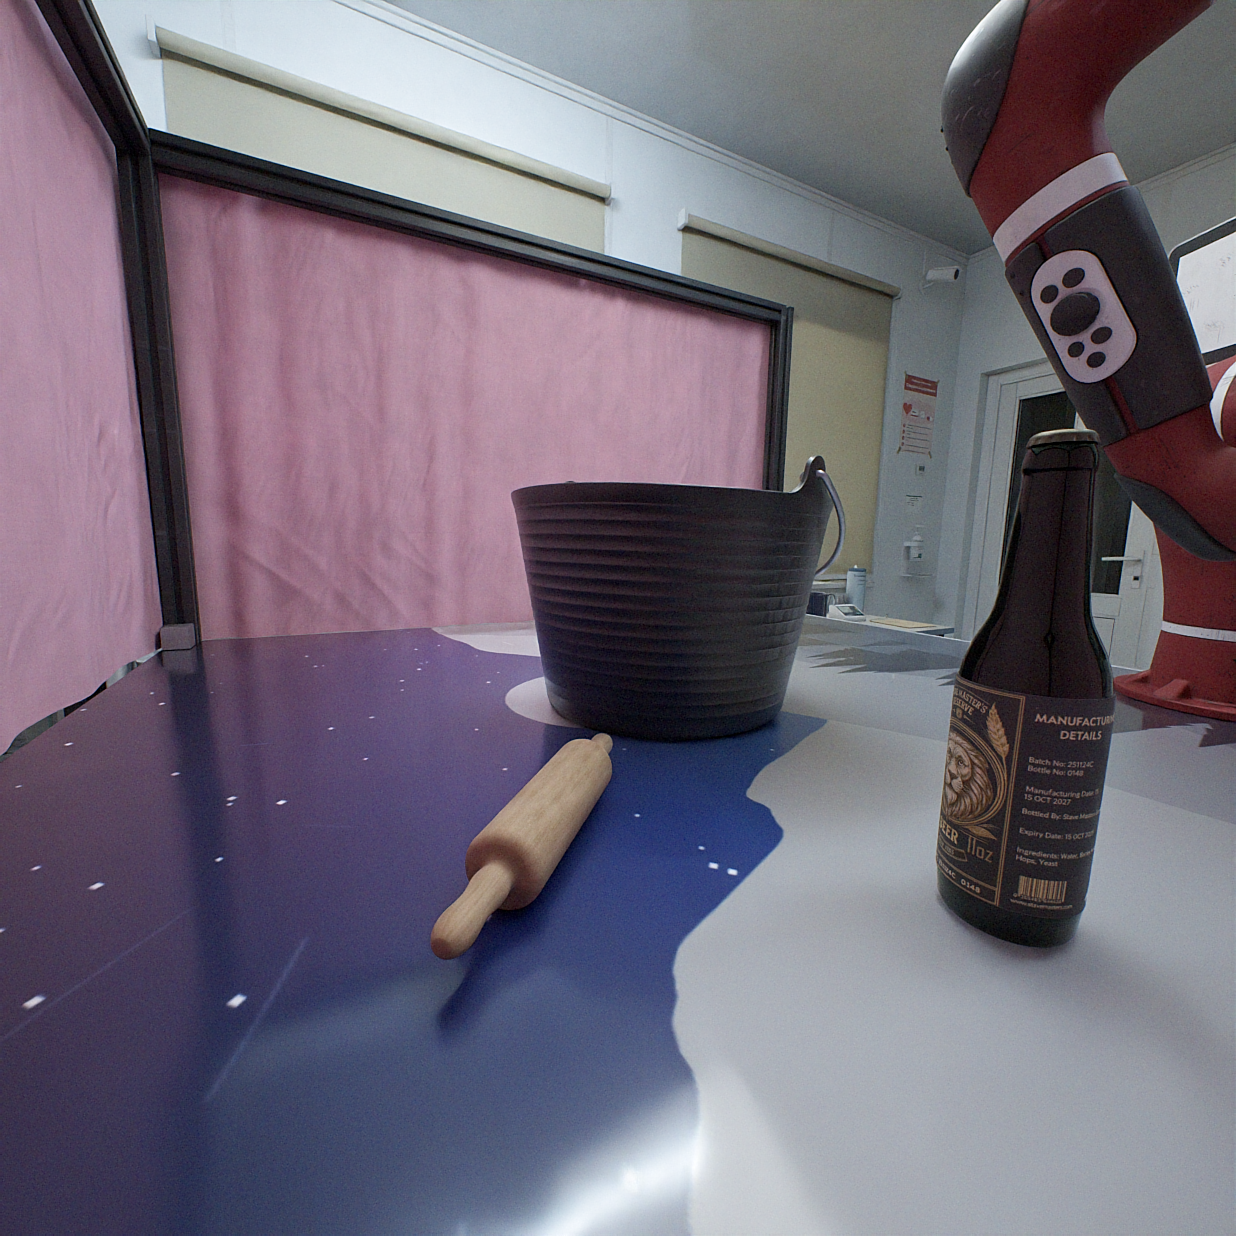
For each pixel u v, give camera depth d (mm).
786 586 485
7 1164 160
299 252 934
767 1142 169
